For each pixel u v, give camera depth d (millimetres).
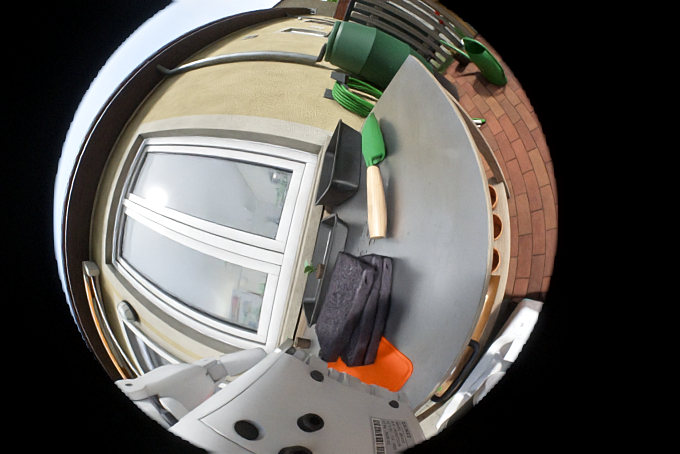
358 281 150
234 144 697
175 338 390
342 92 617
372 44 388
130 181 568
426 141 136
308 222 540
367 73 635
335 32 384
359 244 288
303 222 661
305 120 661
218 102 623
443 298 80
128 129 490
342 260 211
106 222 375
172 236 594
